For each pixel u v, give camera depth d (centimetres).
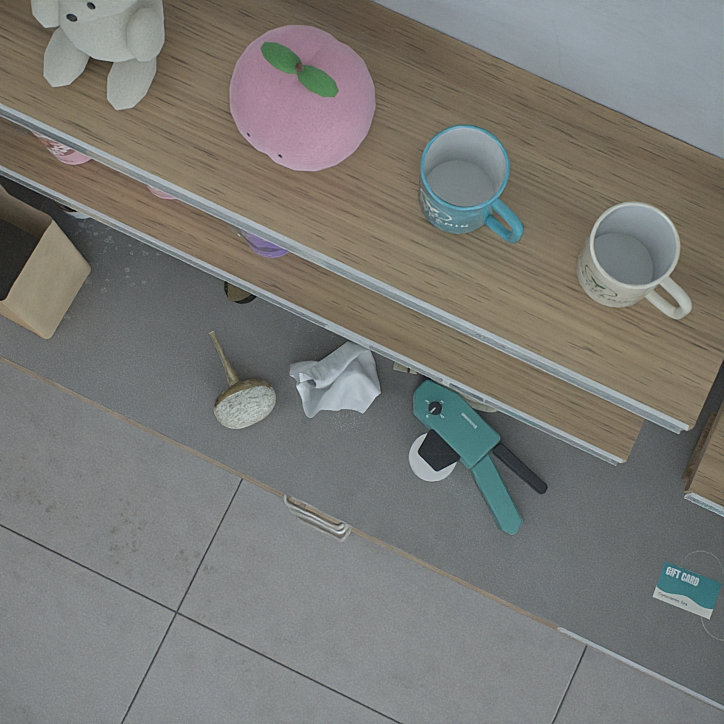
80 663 275.9
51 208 199.3
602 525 191.1
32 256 171.9
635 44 118.1
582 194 131.0
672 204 130.8
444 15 130.3
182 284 197.3
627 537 190.8
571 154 131.7
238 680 275.2
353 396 191.7
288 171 131.5
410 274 129.7
